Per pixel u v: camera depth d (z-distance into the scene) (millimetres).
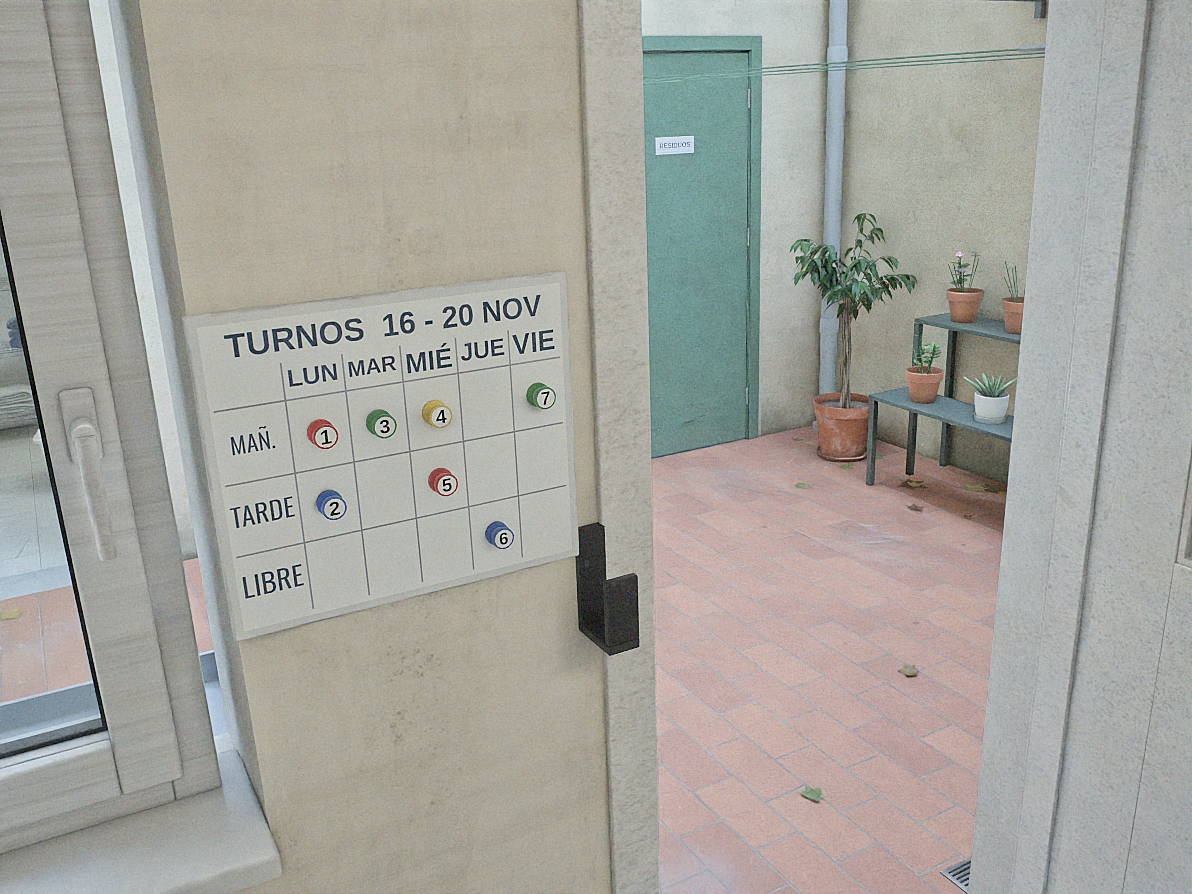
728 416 5710
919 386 4723
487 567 1131
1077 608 1789
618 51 1052
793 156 5471
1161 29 1440
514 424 1102
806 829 2686
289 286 968
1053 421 1815
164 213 942
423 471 1065
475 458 1090
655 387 5430
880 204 5382
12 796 1025
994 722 2066
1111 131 1573
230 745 1290
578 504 1184
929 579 4049
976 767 2904
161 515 1048
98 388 969
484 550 1124
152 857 1047
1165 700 1622
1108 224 1607
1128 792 1715
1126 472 1617
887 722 3133
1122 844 1743
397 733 1147
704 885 2506
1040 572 1899
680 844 2650
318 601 1047
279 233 951
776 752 3011
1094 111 1614
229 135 909
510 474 1115
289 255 960
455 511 1095
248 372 956
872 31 5209
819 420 5403
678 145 5123
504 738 1218
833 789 2838
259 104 914
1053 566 1818
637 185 1102
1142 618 1635
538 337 1089
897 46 5084
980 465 5108
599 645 1184
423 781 1179
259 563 1007
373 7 939
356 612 1086
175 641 1088
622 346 1144
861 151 5432
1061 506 1781
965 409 4639
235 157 916
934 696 3259
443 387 1052
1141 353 1558
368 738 1131
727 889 2490
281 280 963
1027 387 1851
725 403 5677
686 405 5555
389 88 965
